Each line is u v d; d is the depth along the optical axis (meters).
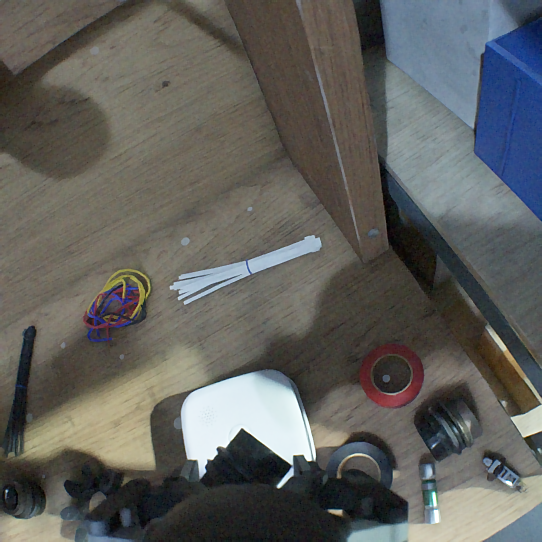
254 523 0.108
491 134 0.344
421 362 0.384
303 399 0.415
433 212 0.374
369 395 0.383
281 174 0.543
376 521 0.169
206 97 0.435
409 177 0.395
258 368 0.441
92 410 0.466
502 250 0.342
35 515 0.416
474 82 0.353
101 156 0.432
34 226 0.456
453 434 0.325
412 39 0.400
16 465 0.457
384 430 0.383
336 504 0.210
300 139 0.411
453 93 0.394
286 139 0.489
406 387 0.377
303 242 0.477
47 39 0.298
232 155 0.513
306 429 0.393
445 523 0.331
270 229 0.511
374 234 0.412
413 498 0.349
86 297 0.540
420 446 0.368
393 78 0.457
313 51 0.233
